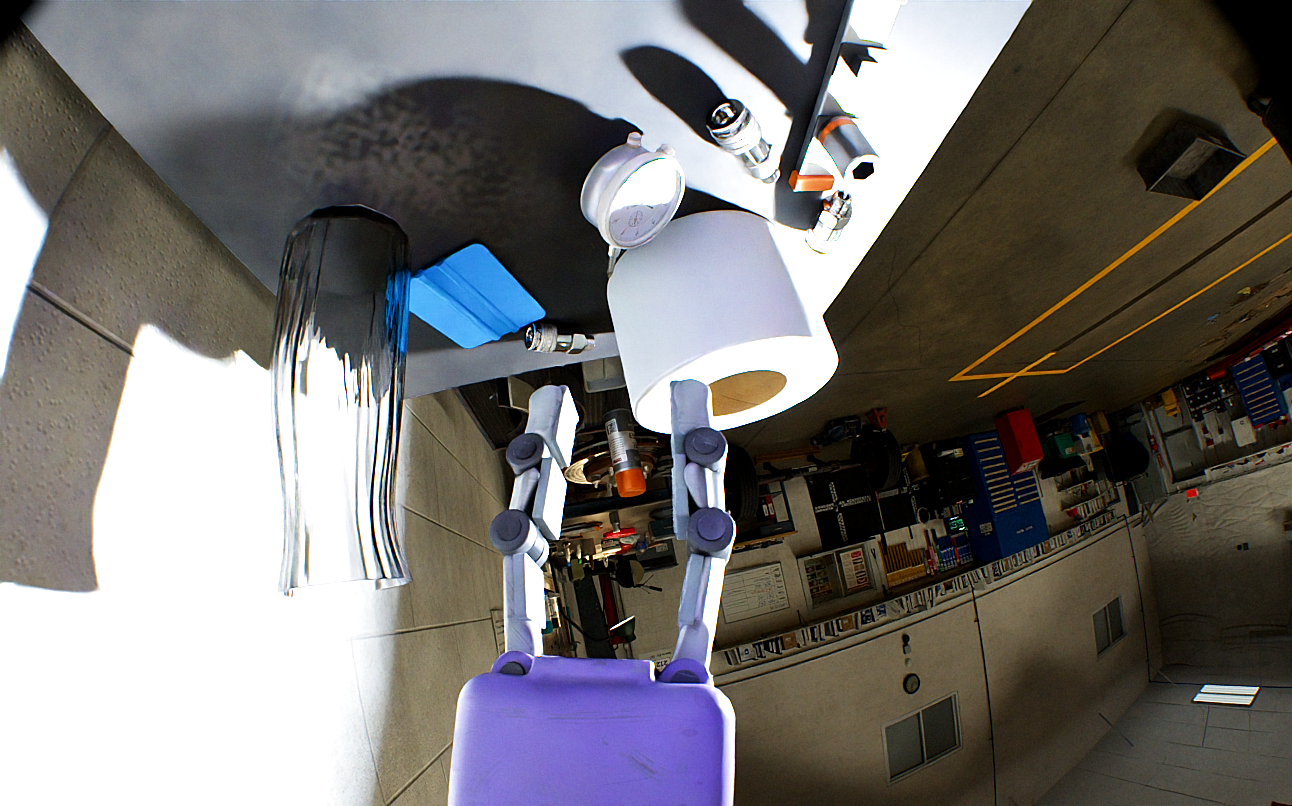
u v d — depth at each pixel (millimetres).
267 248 198
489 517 1414
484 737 87
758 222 267
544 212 243
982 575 6340
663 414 328
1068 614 6601
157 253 204
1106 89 674
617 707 88
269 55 100
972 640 6387
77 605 138
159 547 211
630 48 147
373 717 459
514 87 157
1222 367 3677
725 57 155
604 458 1265
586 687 93
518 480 136
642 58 153
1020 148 1044
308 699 347
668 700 88
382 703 490
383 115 151
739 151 193
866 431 4692
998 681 6253
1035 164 1106
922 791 5799
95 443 162
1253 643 3729
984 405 4750
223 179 143
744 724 5952
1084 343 3015
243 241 185
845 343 2637
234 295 306
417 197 206
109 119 81
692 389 137
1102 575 6844
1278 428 3340
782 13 130
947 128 190
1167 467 6256
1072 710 6181
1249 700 2909
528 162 204
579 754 84
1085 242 1554
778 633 6118
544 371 811
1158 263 1638
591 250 286
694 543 115
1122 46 497
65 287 129
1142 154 881
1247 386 3684
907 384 3576
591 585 6178
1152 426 6530
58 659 118
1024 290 2084
